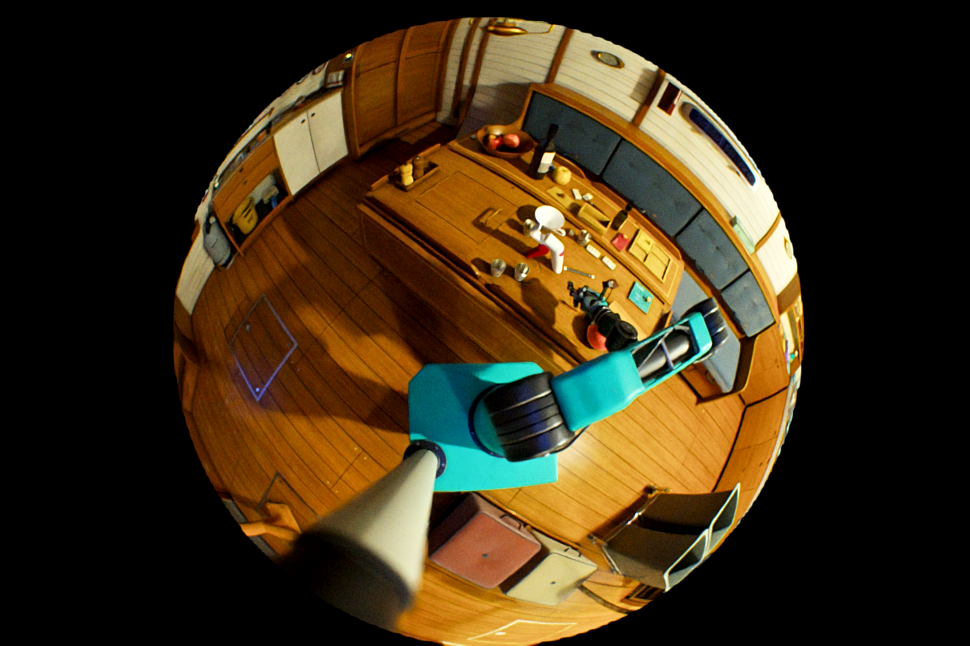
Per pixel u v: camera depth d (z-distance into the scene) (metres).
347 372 1.455
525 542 0.957
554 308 0.921
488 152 1.087
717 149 0.809
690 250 1.382
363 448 1.346
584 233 0.995
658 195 1.284
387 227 0.960
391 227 0.963
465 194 1.019
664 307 0.998
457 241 0.948
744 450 1.338
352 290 1.597
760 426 1.264
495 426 0.434
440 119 2.168
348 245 1.682
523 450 0.396
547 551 0.971
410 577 0.070
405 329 1.573
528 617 1.030
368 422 1.394
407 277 1.131
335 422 1.361
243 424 1.210
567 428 0.410
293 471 1.211
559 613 1.046
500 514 1.173
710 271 1.349
